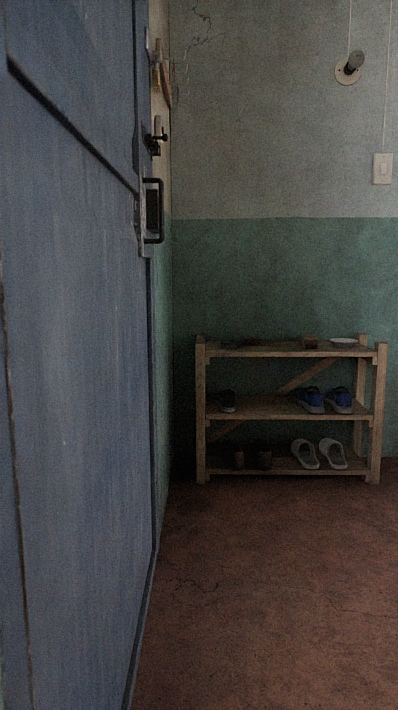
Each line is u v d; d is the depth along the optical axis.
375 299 1.892
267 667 0.958
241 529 1.460
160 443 1.410
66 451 0.479
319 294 1.895
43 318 0.428
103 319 0.651
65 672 0.493
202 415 1.719
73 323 0.504
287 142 1.801
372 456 1.729
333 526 1.473
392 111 1.774
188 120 1.795
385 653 0.990
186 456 2.023
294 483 1.766
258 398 1.921
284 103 1.777
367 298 1.893
